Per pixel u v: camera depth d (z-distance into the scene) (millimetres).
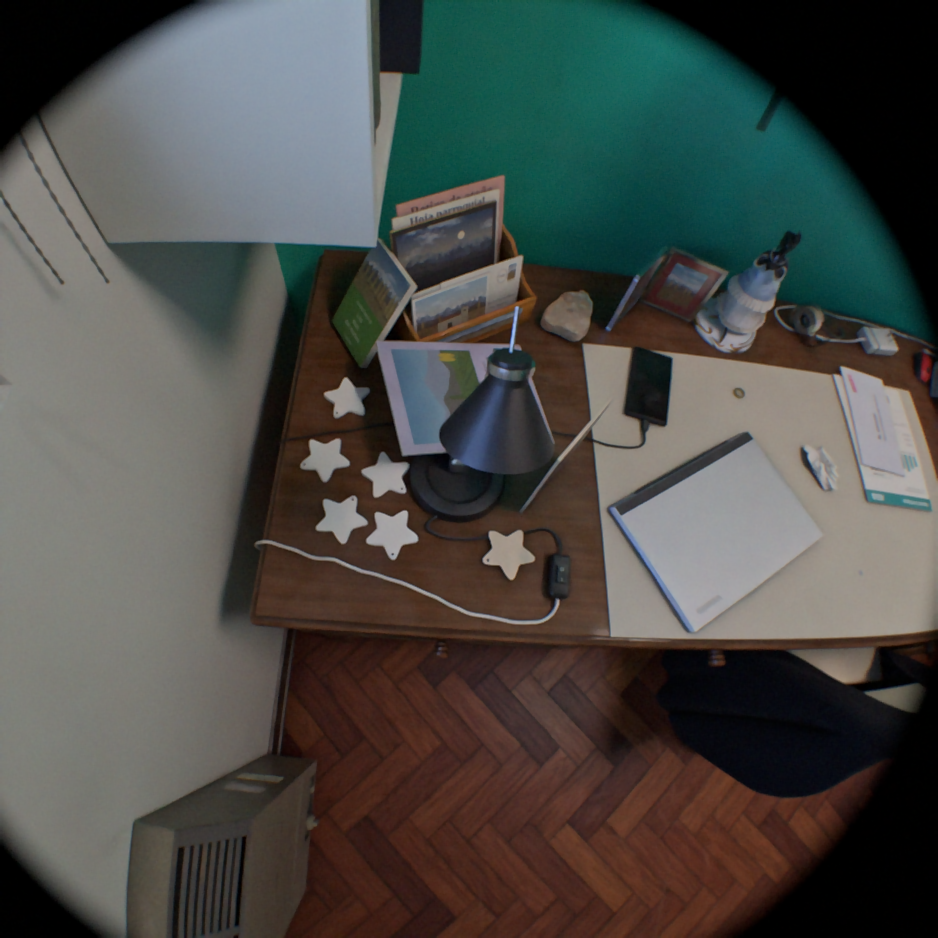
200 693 753
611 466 782
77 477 434
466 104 685
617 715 1313
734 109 627
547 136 723
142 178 368
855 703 699
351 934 1084
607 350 871
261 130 333
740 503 749
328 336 860
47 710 395
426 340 789
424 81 655
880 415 846
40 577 389
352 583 696
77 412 426
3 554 344
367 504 743
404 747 1265
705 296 843
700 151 709
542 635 688
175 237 429
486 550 723
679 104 641
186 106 311
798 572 726
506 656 1364
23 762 357
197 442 697
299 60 284
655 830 1199
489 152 759
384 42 498
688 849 1179
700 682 1109
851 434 827
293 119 325
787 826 1195
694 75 591
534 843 1184
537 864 1164
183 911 512
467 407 392
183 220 411
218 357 747
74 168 352
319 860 1150
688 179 761
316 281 920
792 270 907
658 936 1088
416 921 1103
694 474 765
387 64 523
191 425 673
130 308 495
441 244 776
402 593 694
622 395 835
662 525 729
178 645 670
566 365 858
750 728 904
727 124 655
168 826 540
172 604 648
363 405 809
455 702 1313
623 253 931
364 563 708
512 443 377
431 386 753
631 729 1299
